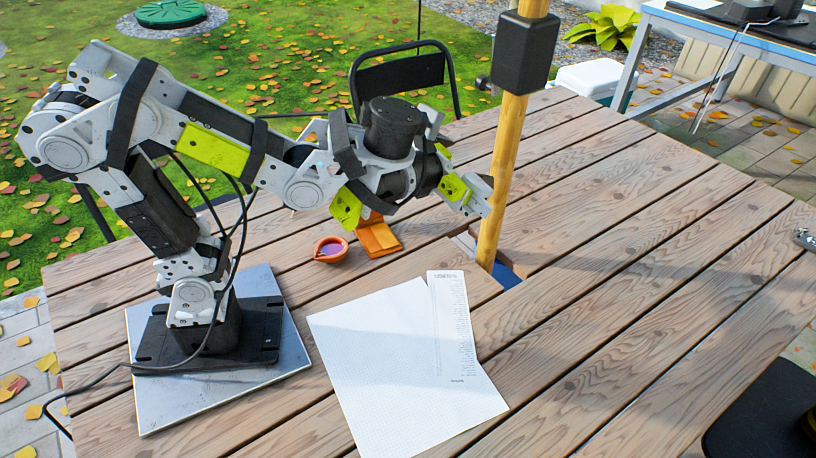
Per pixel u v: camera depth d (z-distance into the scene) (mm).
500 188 780
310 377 708
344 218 578
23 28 3704
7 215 2075
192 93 510
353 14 4103
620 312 810
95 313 790
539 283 856
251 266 873
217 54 3411
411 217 985
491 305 816
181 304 637
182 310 645
